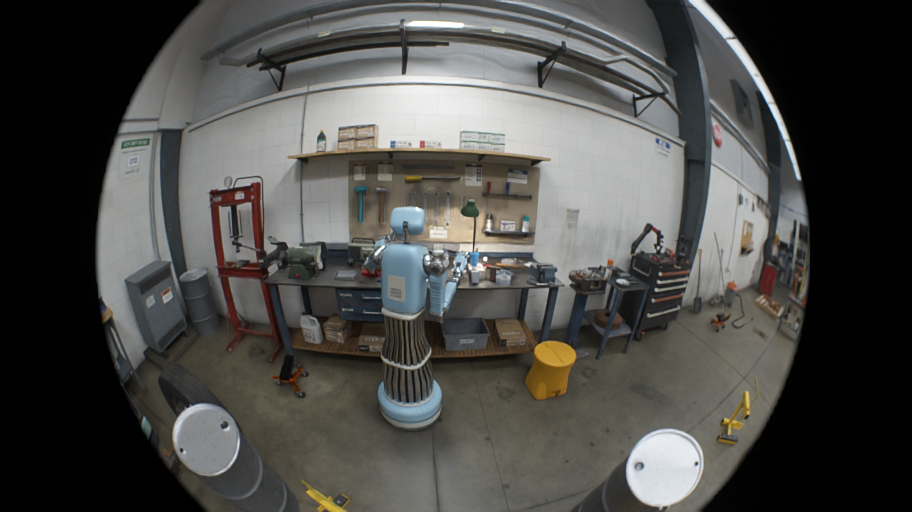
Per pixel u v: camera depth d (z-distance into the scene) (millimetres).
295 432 1395
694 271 3196
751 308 2757
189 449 386
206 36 1290
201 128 1900
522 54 2285
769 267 2925
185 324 1849
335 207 2446
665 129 2635
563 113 2380
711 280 3357
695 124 2238
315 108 2136
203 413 641
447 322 2528
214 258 2403
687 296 3324
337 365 2269
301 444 1306
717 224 3022
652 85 2414
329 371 2166
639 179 2653
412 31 1751
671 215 2841
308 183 2346
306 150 2250
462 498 1094
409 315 1503
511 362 2492
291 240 2481
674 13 1467
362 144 2114
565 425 1649
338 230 2512
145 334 1161
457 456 1438
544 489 1105
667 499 352
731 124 2431
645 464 598
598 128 2447
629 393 1851
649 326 2610
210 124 1921
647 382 1929
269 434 1281
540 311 2982
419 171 2420
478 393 2077
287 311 2693
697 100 2021
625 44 2048
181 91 1420
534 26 2170
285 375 1688
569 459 1317
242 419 1298
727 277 3464
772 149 2496
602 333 2421
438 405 1714
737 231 3177
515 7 1943
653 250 2951
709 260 3203
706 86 1733
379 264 1613
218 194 1810
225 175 2162
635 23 2074
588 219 2729
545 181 2572
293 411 1592
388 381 1598
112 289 711
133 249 1194
